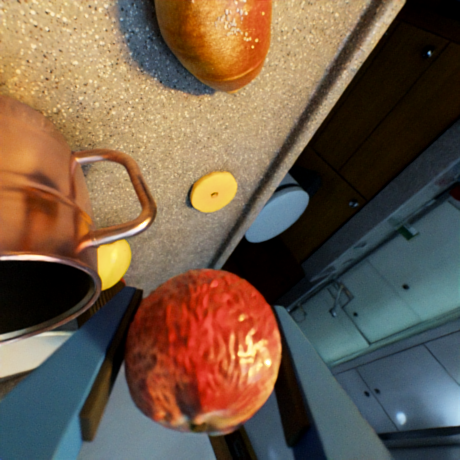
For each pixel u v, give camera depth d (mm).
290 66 244
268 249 1897
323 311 2139
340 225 1109
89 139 206
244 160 322
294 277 1720
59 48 154
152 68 187
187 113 230
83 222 138
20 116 146
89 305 152
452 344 1299
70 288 160
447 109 777
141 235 342
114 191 261
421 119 832
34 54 151
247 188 376
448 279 1424
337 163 1087
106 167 234
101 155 187
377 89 927
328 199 1142
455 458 1255
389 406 1599
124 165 185
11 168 116
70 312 154
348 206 1069
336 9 221
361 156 1002
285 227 1172
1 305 148
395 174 912
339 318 2012
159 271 451
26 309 153
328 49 250
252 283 2103
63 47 154
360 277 1859
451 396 1329
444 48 771
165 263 438
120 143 222
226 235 463
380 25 232
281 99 271
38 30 144
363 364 1721
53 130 168
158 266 434
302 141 316
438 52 778
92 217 156
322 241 1193
